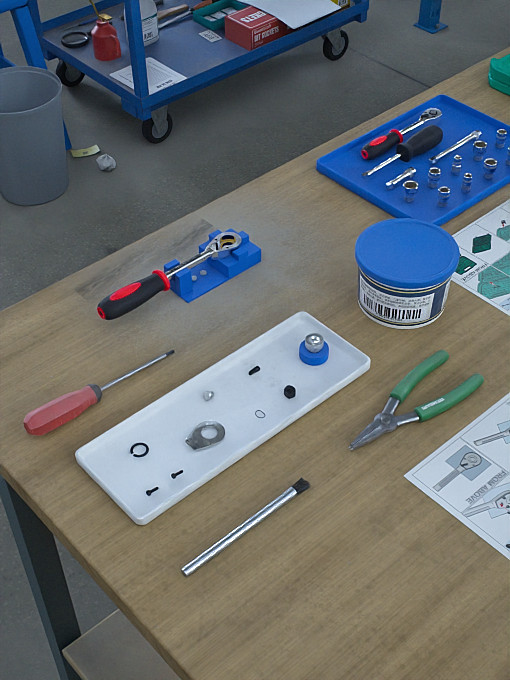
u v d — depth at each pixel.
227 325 1.088
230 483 0.927
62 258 2.453
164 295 1.125
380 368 1.035
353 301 1.113
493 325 1.080
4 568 1.796
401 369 1.033
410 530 0.885
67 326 1.091
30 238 2.515
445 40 3.256
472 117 1.388
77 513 0.905
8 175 2.544
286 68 3.139
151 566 0.862
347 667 0.790
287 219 1.228
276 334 1.069
